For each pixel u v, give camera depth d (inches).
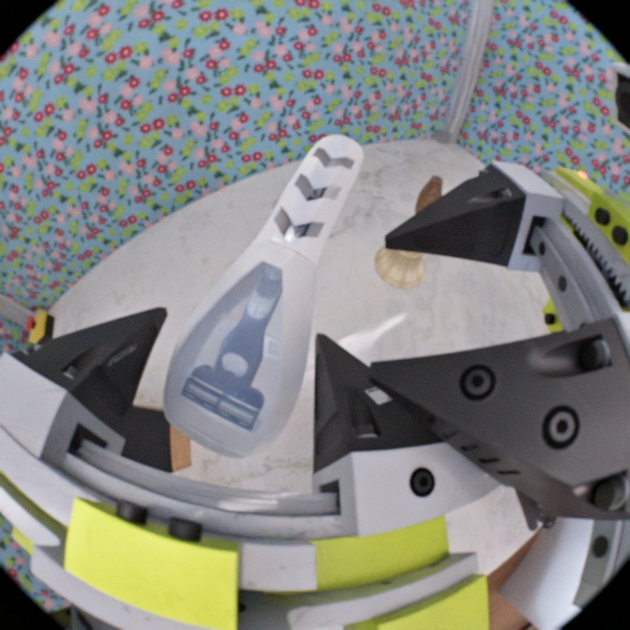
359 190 15.46
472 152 17.92
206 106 10.06
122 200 12.43
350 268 12.76
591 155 5.28
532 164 11.81
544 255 2.14
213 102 10.02
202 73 7.75
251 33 6.32
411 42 8.35
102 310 13.16
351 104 13.83
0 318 7.84
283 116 13.21
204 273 13.41
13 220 5.81
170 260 14.18
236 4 3.98
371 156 17.53
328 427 2.61
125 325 2.74
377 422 2.24
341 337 11.25
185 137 11.35
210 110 10.47
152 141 10.19
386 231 13.71
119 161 9.81
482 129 14.69
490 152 15.70
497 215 2.50
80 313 13.35
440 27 6.41
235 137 13.29
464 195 2.93
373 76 11.53
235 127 12.54
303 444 9.37
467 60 9.15
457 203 2.93
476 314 11.12
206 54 6.63
